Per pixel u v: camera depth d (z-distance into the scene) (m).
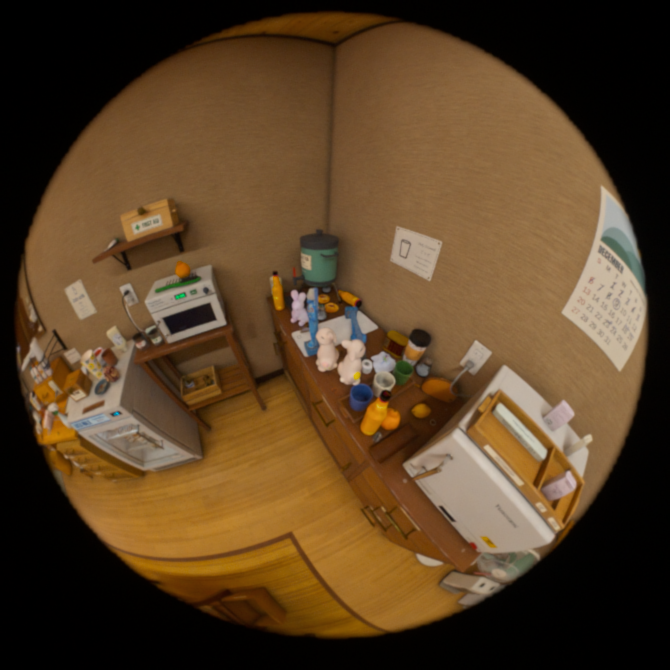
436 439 0.355
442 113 0.318
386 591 0.404
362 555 0.639
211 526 0.681
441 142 0.382
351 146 0.686
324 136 0.744
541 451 0.188
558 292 0.278
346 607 0.316
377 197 0.701
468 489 0.246
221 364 1.275
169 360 0.980
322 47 0.329
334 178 0.881
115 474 0.594
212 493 0.860
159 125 0.342
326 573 0.542
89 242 0.423
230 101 0.435
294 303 0.880
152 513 0.593
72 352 0.534
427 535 0.295
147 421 0.640
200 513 0.730
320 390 0.681
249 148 0.634
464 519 0.254
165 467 0.867
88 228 0.387
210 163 0.592
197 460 1.015
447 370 0.674
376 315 0.979
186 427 1.011
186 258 0.786
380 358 0.772
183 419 1.021
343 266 1.103
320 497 0.940
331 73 0.486
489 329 0.487
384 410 0.446
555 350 0.309
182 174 0.555
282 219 0.940
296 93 0.526
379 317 0.963
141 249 0.626
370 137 0.581
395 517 0.475
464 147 0.337
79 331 0.544
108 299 0.617
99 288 0.559
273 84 0.450
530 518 0.110
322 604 0.339
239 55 0.242
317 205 0.986
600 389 0.172
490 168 0.312
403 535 0.358
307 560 0.609
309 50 0.334
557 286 0.277
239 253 0.928
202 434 1.177
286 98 0.530
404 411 0.606
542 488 0.137
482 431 0.242
